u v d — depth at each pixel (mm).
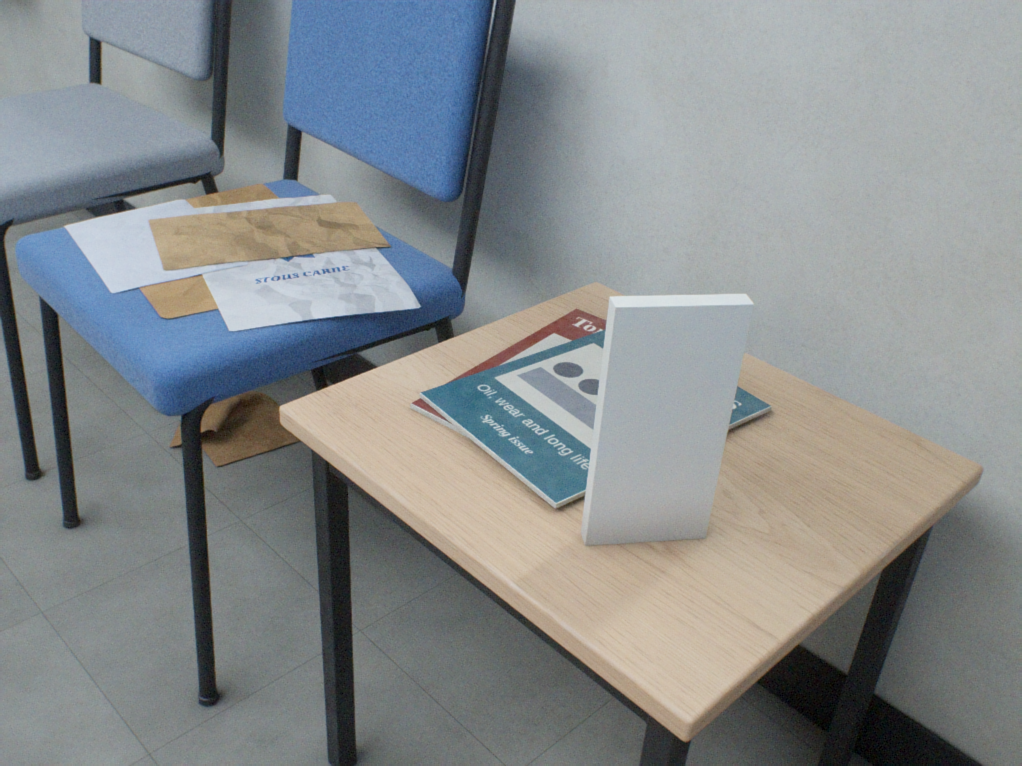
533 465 858
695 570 772
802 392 1009
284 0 1620
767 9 1014
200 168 1621
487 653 1352
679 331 698
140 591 1412
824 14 973
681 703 661
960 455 930
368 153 1294
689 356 710
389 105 1246
